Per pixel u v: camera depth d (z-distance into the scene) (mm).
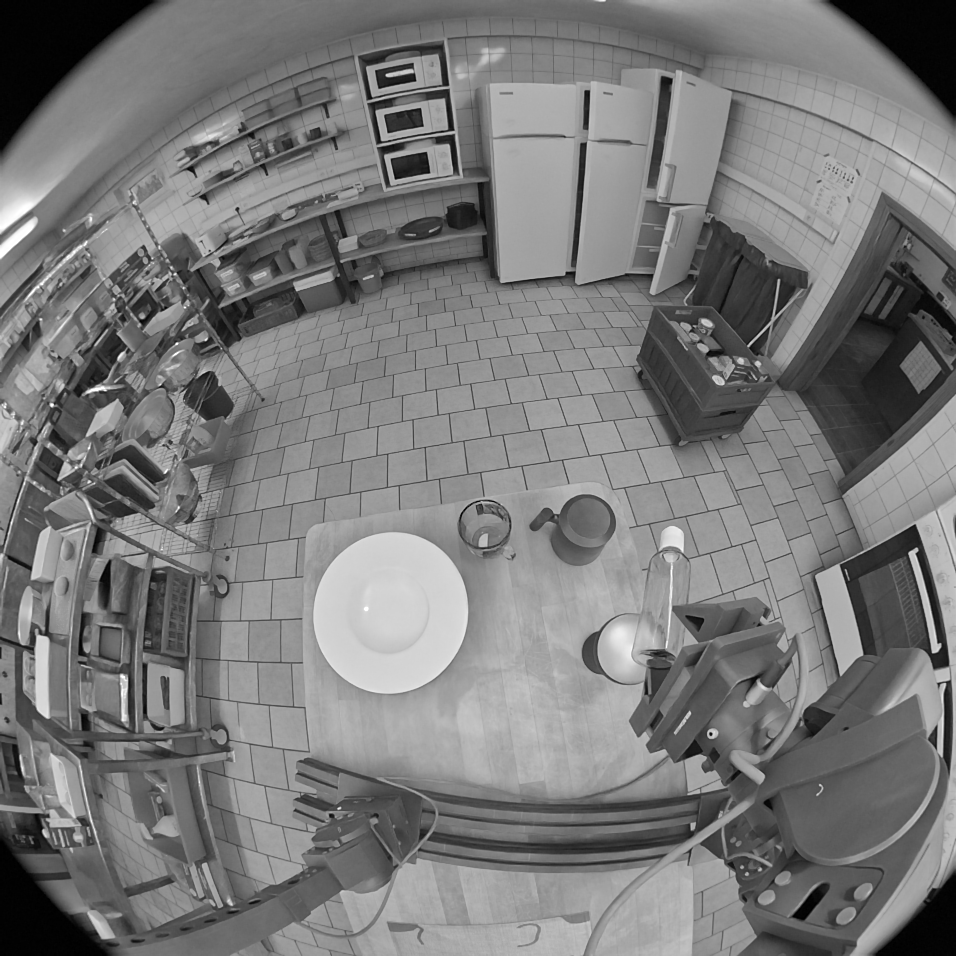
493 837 383
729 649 151
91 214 515
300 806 373
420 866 356
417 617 551
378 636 537
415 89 1194
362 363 2139
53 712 380
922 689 60
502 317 2267
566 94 1158
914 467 904
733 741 128
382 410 1922
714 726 143
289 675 1275
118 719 617
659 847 319
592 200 1763
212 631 1362
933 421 735
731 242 1560
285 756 1097
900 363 1424
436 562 559
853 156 536
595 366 1991
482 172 1879
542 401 1877
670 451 1685
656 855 316
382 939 260
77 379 1311
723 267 1746
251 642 1342
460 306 2367
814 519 1438
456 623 511
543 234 2107
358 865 213
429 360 2094
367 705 496
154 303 2113
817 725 106
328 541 637
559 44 1025
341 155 1692
